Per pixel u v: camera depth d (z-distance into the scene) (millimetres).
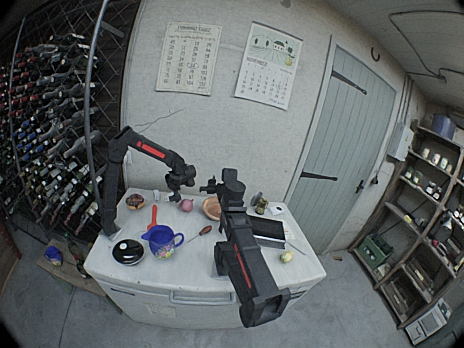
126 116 803
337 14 652
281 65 804
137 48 645
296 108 934
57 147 524
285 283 550
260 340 819
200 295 494
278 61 792
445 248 555
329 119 993
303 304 1139
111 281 417
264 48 751
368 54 790
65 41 332
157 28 616
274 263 636
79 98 559
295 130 998
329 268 1556
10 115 287
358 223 1633
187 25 638
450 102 595
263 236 705
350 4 507
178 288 460
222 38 704
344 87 900
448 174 652
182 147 944
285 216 965
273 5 628
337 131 1042
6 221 580
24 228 763
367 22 589
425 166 1142
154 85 761
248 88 841
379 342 566
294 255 690
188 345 703
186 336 767
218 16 639
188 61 733
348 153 1141
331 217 1450
